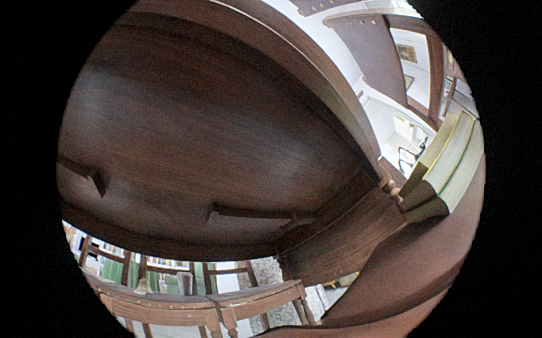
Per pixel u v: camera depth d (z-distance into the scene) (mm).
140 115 123
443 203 50
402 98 237
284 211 462
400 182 343
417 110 205
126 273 224
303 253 629
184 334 292
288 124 225
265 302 313
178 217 317
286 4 758
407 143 2799
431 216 76
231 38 59
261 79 158
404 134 2443
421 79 720
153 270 372
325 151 303
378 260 121
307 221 535
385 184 347
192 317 165
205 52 108
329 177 395
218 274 588
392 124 2978
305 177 352
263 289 384
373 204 422
